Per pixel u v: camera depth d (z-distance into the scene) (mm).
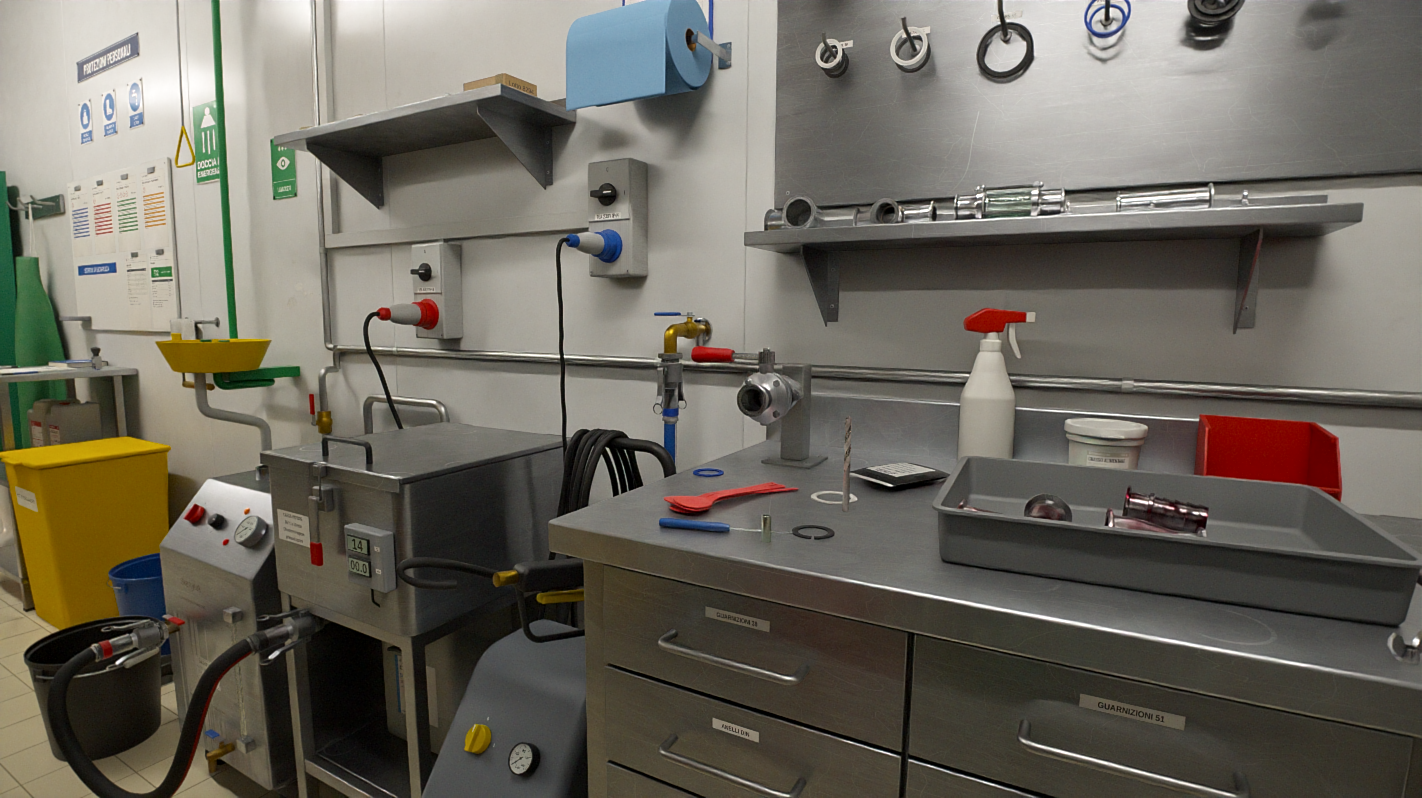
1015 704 609
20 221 3374
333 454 1352
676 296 1514
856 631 677
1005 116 1146
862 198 1278
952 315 1236
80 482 2376
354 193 2021
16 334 3117
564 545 834
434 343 1912
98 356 2761
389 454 1358
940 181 1208
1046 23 1101
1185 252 1055
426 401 1887
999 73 1132
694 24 1326
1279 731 514
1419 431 938
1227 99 996
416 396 1971
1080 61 1084
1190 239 1045
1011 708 611
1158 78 1035
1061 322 1151
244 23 2223
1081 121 1092
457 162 1800
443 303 1786
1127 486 866
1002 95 1145
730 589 725
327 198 2052
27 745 1760
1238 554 586
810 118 1310
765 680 733
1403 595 539
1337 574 557
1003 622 593
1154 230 947
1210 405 1059
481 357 1793
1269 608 584
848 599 662
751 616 733
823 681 700
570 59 1354
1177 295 1066
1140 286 1090
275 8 2131
